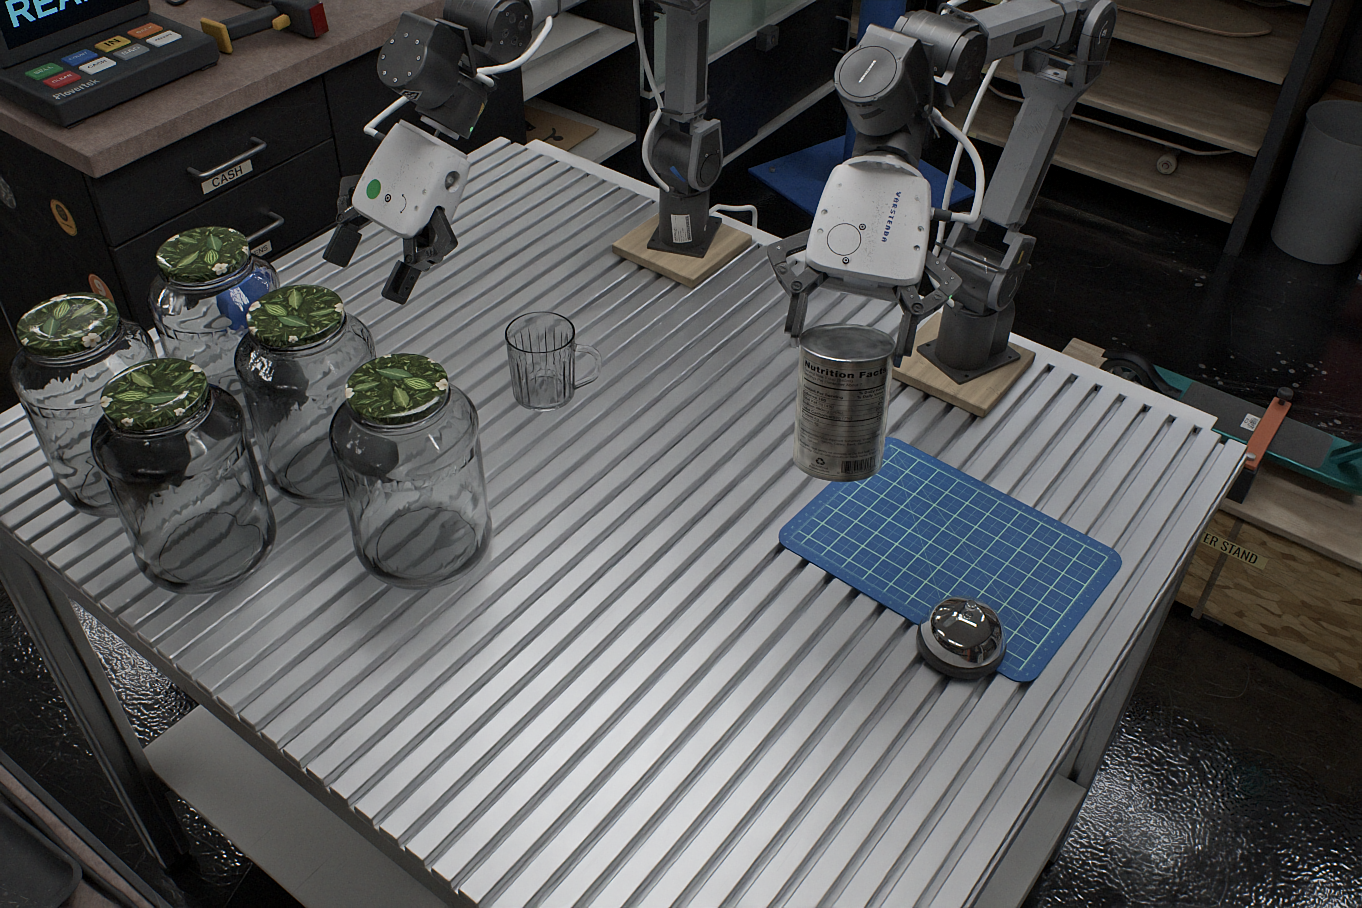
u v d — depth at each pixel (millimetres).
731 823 1037
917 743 1098
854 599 1224
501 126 2541
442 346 1516
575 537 1280
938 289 1036
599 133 2985
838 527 1293
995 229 3383
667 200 1605
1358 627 2150
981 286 1375
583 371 1484
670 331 1545
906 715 1121
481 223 1738
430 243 1233
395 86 1145
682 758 1084
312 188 2193
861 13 3195
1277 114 3031
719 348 1533
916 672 1157
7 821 975
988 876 1017
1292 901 1930
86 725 1675
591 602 1215
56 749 2109
